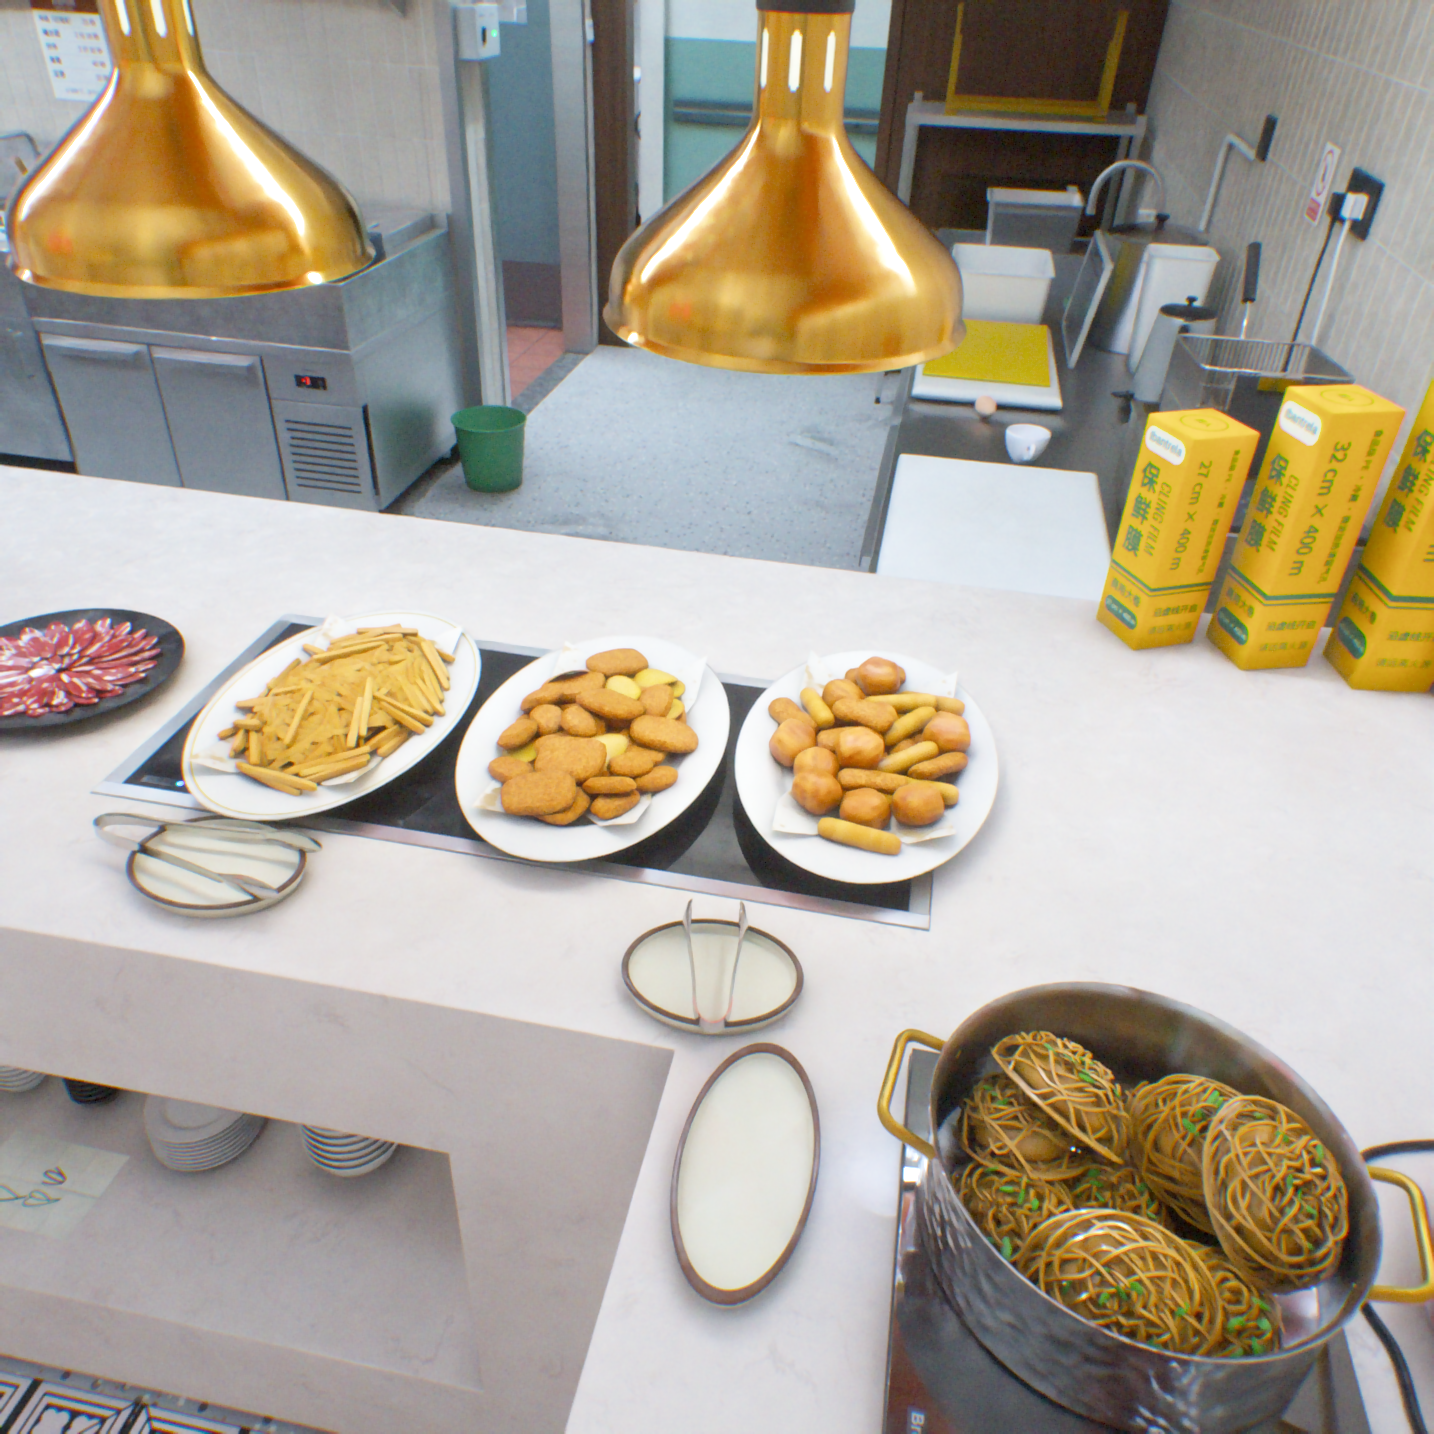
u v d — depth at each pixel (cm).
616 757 120.7
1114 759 131.8
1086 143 475.3
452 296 401.1
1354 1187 74.4
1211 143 328.9
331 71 375.5
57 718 127.8
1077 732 136.1
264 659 138.1
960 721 125.6
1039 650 151.8
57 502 179.2
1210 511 142.9
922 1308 75.9
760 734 129.1
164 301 340.8
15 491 182.0
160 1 91.9
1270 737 136.6
